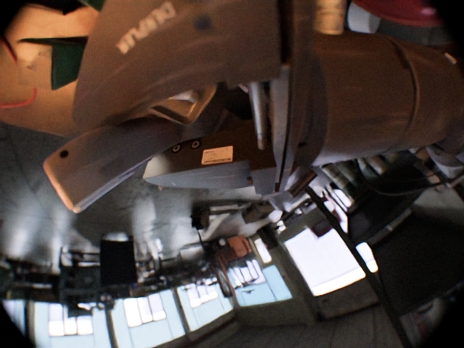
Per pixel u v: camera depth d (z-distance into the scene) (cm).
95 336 205.1
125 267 171.6
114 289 431.6
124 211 166.9
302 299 423.5
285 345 289.8
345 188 48.7
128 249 199.4
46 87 7.5
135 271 179.4
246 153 6.7
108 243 177.4
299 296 432.0
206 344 427.2
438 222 23.3
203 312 594.4
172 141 7.0
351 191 46.3
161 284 606.2
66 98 14.7
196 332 466.6
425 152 10.7
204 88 27.4
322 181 91.1
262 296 604.9
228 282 364.0
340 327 232.2
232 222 396.6
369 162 43.1
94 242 193.2
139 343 293.6
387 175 68.1
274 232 630.9
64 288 109.9
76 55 10.1
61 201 101.1
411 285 17.8
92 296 142.3
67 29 7.4
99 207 139.2
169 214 221.1
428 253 20.2
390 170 59.0
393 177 60.2
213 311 626.1
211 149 7.5
